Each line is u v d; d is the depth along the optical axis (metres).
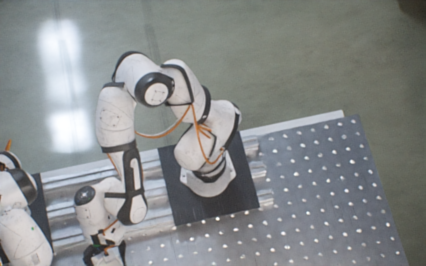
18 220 2.479
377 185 3.292
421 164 4.099
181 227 3.222
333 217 3.241
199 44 4.345
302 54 4.326
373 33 4.376
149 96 2.643
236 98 4.228
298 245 3.197
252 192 3.227
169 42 4.348
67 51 4.325
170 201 3.212
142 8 4.425
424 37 4.369
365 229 3.223
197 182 3.170
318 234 3.214
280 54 4.325
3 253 3.130
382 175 4.076
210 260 3.173
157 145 4.128
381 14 4.420
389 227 3.227
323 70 4.292
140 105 4.210
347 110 4.207
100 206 2.820
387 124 4.179
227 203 3.210
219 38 4.359
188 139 2.887
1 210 2.518
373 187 3.288
